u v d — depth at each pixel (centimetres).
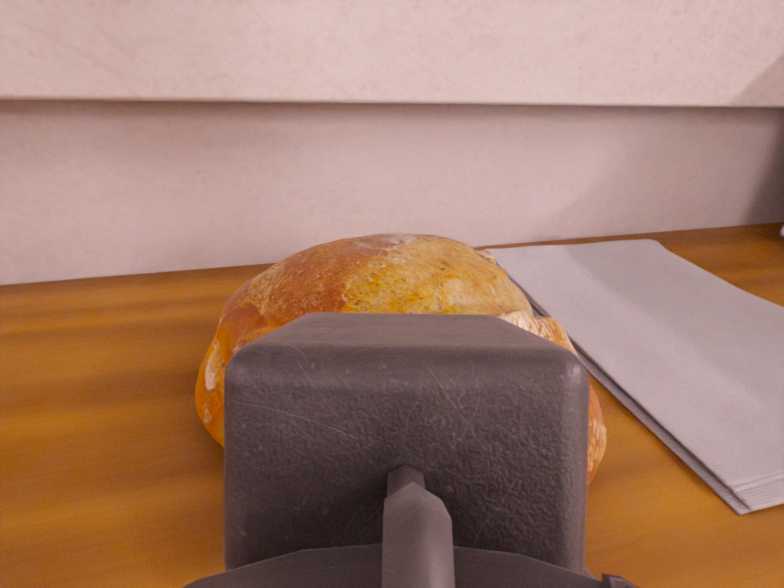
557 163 46.7
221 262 41.6
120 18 27.6
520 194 47.1
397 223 44.7
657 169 50.6
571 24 35.5
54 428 24.8
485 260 24.5
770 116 51.7
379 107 39.2
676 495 23.3
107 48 28.1
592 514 22.1
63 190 35.4
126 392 27.4
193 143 36.5
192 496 21.8
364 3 30.9
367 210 43.2
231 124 36.6
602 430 20.9
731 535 21.6
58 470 22.6
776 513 22.7
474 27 33.6
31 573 18.5
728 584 19.6
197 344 31.7
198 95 30.6
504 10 33.6
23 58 27.2
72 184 35.4
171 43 28.9
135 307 35.1
